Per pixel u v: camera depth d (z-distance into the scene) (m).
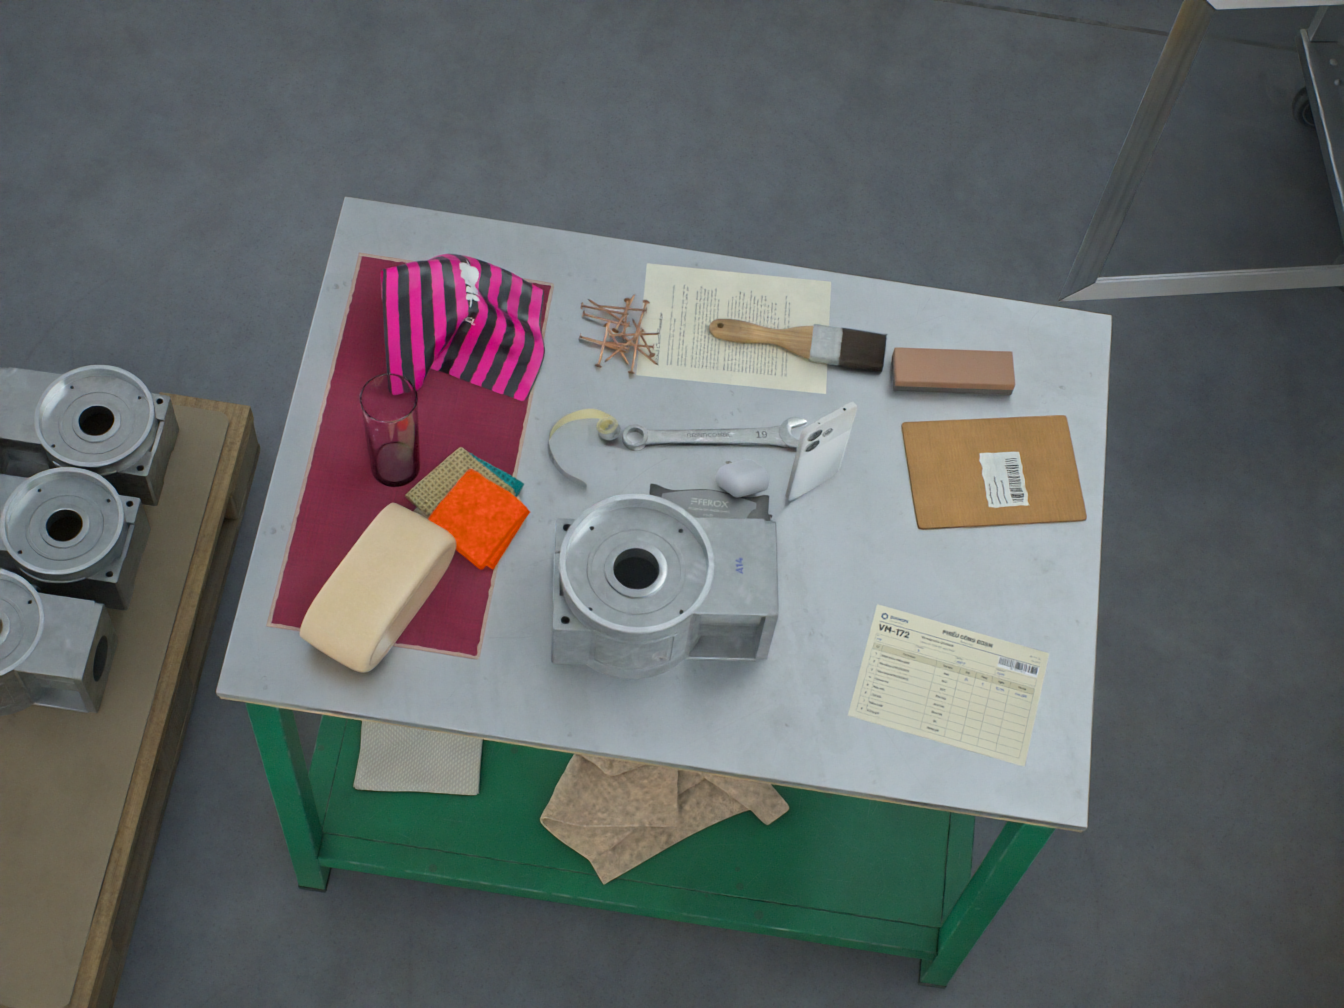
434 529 2.401
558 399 2.576
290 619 2.415
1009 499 2.552
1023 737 2.413
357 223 2.674
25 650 2.932
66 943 2.859
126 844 2.935
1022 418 2.606
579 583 2.341
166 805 3.112
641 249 2.686
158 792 3.100
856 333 2.635
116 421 3.103
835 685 2.427
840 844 2.992
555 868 2.949
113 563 3.017
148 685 3.038
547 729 2.377
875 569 2.500
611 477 2.531
